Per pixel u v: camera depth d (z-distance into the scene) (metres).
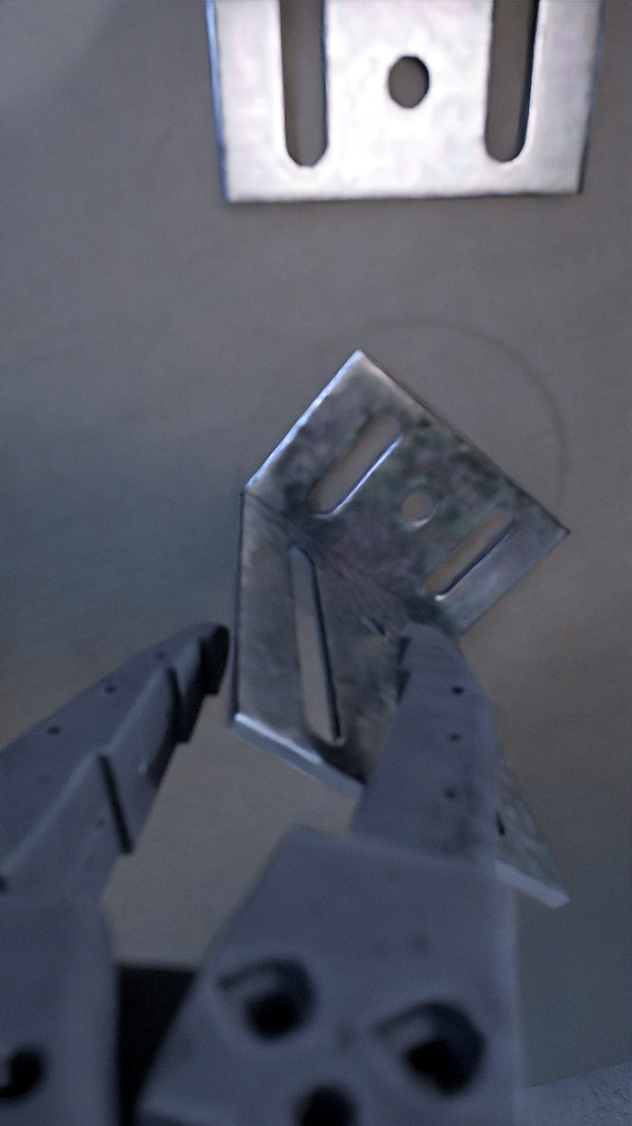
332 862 0.055
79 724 0.091
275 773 0.198
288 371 0.145
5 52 0.116
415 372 0.147
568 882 0.232
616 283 0.142
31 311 0.135
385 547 0.163
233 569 0.166
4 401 0.143
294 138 0.126
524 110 0.127
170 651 0.107
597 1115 0.290
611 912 0.242
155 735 0.099
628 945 0.252
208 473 0.154
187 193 0.128
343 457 0.155
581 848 0.224
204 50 0.118
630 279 0.142
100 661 0.175
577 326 0.146
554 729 0.199
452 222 0.134
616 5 0.120
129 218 0.129
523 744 0.201
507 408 0.153
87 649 0.173
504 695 0.191
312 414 0.147
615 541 0.171
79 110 0.121
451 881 0.053
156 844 0.207
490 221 0.135
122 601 0.167
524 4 0.119
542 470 0.161
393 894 0.051
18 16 0.114
